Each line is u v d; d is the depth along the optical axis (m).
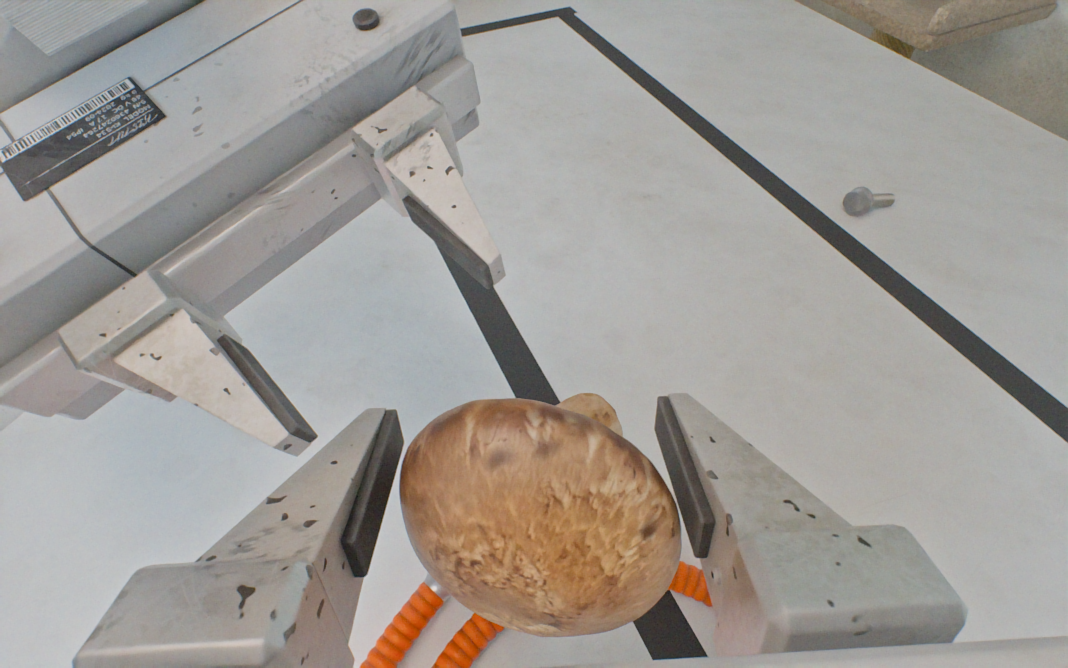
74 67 0.117
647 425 0.357
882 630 0.052
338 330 0.407
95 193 0.101
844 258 0.458
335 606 0.067
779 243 0.469
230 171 0.107
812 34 0.736
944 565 0.301
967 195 0.513
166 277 0.104
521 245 0.467
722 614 0.067
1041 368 0.386
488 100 0.622
